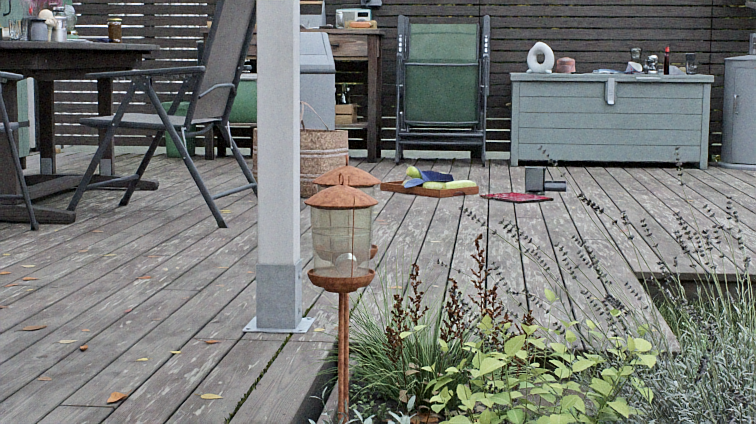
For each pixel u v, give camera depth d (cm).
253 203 571.7
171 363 274.7
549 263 411.7
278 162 303.2
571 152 769.0
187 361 276.6
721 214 544.6
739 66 759.4
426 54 779.4
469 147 832.1
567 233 482.2
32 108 854.7
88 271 389.8
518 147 771.8
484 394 211.4
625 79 757.2
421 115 775.5
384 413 256.9
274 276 306.7
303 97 713.8
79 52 522.4
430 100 771.2
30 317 323.3
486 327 203.3
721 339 211.9
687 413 203.0
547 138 769.3
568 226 502.2
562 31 815.9
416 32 780.0
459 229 490.5
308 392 254.5
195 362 275.7
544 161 811.2
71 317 321.7
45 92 622.0
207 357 280.4
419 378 257.4
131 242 450.4
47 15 500.1
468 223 508.3
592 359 212.0
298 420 242.9
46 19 500.4
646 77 751.9
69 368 269.6
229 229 486.1
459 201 585.4
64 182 596.5
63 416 234.0
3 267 396.0
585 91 763.1
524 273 393.6
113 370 268.1
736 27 804.5
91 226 491.5
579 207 565.5
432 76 766.1
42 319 319.0
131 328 309.3
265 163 303.6
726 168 771.3
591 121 765.2
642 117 761.8
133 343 293.8
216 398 247.1
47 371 266.9
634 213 545.6
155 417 233.8
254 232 478.2
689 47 809.2
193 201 577.6
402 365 258.0
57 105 856.4
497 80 824.3
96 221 506.3
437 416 250.8
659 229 495.3
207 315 325.3
